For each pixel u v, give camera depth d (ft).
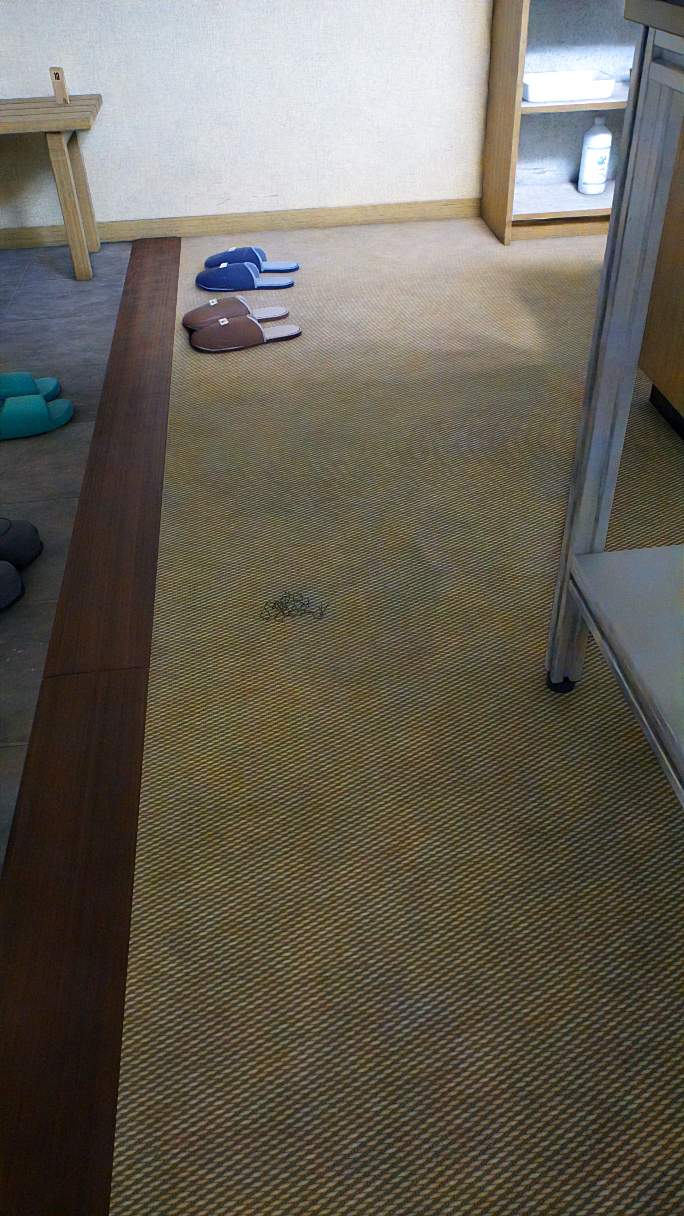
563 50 8.613
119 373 6.702
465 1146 2.583
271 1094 2.710
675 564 3.437
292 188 9.126
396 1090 2.708
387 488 5.361
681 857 3.310
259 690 4.061
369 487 5.376
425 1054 2.788
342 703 3.981
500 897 3.205
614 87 8.626
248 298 7.863
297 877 3.295
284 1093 2.711
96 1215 2.471
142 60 8.297
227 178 8.999
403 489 5.347
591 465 3.262
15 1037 2.852
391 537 4.964
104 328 7.434
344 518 5.126
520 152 9.134
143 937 3.127
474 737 3.800
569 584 3.582
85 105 7.912
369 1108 2.671
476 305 7.571
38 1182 2.531
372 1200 2.485
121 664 4.201
